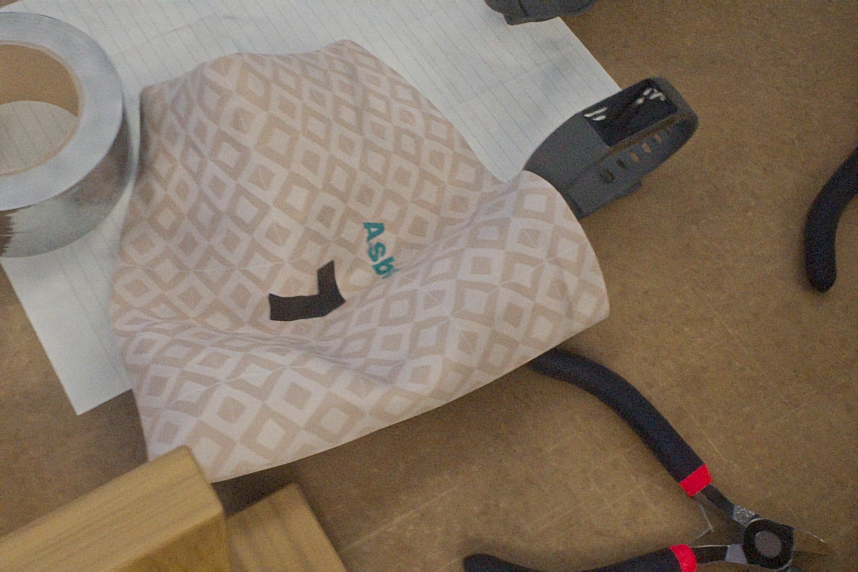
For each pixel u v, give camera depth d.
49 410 0.413
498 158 0.473
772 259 0.455
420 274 0.405
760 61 0.503
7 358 0.422
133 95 0.481
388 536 0.395
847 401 0.426
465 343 0.378
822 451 0.416
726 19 0.514
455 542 0.395
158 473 0.239
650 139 0.455
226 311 0.429
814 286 0.443
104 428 0.410
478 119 0.482
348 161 0.427
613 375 0.415
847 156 0.480
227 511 0.397
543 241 0.399
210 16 0.503
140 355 0.386
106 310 0.432
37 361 0.422
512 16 0.496
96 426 0.410
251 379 0.363
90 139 0.421
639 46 0.505
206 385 0.362
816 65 0.503
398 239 0.447
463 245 0.403
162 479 0.239
